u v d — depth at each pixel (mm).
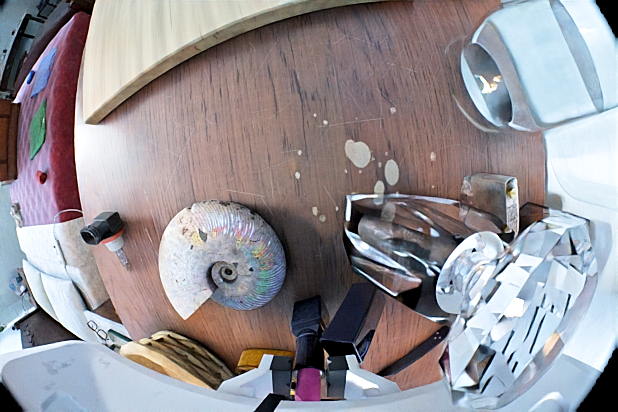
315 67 126
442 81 120
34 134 518
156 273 156
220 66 129
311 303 139
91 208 154
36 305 714
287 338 155
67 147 610
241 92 131
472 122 122
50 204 563
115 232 133
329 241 141
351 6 116
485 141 123
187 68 130
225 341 161
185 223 128
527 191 123
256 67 128
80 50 569
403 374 157
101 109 125
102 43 113
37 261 710
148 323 168
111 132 141
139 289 161
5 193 773
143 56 114
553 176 114
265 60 127
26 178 572
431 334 148
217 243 125
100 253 161
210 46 124
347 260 142
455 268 50
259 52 126
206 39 114
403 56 120
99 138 143
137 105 136
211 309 156
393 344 151
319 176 135
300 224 140
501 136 120
